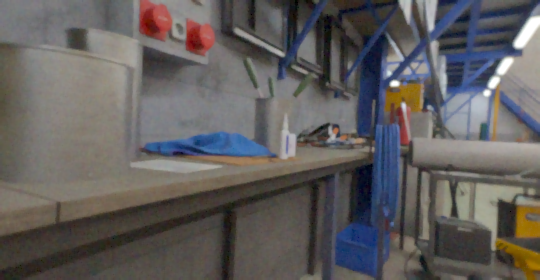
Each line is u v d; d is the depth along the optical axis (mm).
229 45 1444
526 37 6568
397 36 3324
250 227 1681
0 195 347
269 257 1880
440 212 3921
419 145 2403
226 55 1429
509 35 7765
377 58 3414
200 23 1107
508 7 6192
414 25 2869
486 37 7944
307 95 2234
